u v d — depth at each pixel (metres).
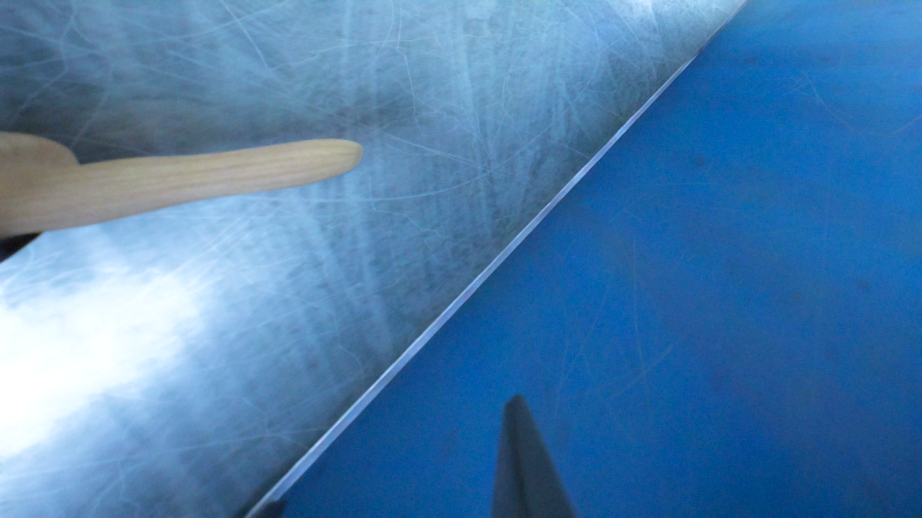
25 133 0.063
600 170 0.151
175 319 0.074
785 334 0.064
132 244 0.071
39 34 0.065
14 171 0.053
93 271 0.067
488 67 0.130
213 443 0.077
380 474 0.074
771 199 0.094
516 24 0.141
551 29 0.153
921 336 0.055
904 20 0.150
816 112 0.119
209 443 0.076
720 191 0.105
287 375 0.086
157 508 0.071
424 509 0.064
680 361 0.067
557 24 0.156
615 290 0.090
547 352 0.082
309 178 0.074
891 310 0.060
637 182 0.130
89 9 0.069
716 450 0.054
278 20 0.089
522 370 0.081
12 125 0.062
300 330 0.088
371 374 0.098
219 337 0.078
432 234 0.112
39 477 0.062
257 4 0.086
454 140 0.119
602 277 0.095
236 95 0.083
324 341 0.091
